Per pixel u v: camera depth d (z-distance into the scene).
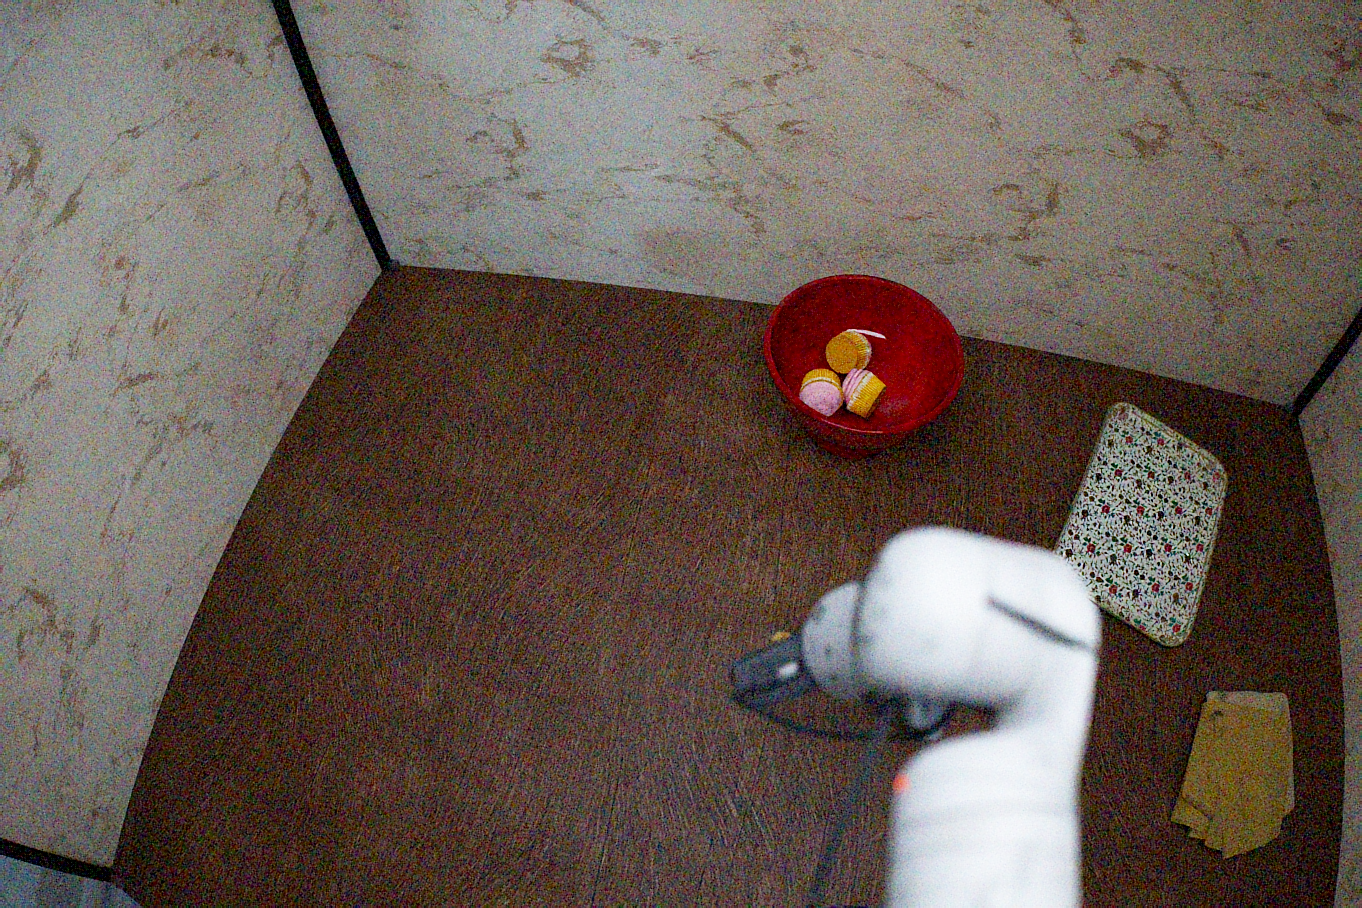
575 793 0.786
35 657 0.599
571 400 1.128
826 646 0.391
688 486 1.025
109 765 0.715
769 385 1.118
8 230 0.514
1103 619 0.848
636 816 0.766
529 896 0.709
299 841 0.739
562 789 0.789
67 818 0.605
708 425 1.083
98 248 0.670
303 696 0.863
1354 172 0.613
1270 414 1.007
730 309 1.217
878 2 0.735
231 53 0.808
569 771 0.802
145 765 0.783
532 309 1.252
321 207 1.127
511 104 0.990
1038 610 0.246
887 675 0.261
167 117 0.729
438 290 1.304
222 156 0.860
